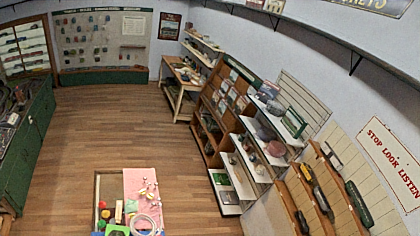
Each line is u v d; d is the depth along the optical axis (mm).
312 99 1038
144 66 4335
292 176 1486
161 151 3176
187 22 2829
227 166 2359
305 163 1243
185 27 2974
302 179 1239
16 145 2296
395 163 431
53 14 2990
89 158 3094
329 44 645
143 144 3263
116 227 1344
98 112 3805
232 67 2147
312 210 1248
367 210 639
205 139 3235
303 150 1302
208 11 2220
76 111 3851
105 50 3900
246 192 2143
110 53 4020
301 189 1377
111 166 2998
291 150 1452
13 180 2265
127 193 1582
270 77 1503
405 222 388
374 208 616
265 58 1468
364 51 375
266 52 1414
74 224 2500
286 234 1606
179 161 3061
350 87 629
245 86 1921
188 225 2478
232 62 2009
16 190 2353
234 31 1813
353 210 736
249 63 1775
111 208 2268
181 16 3046
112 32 3520
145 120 3645
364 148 652
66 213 2584
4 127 2285
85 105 3974
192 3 2628
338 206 953
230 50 2072
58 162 3065
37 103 2870
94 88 4433
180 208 2609
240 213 2425
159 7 2921
